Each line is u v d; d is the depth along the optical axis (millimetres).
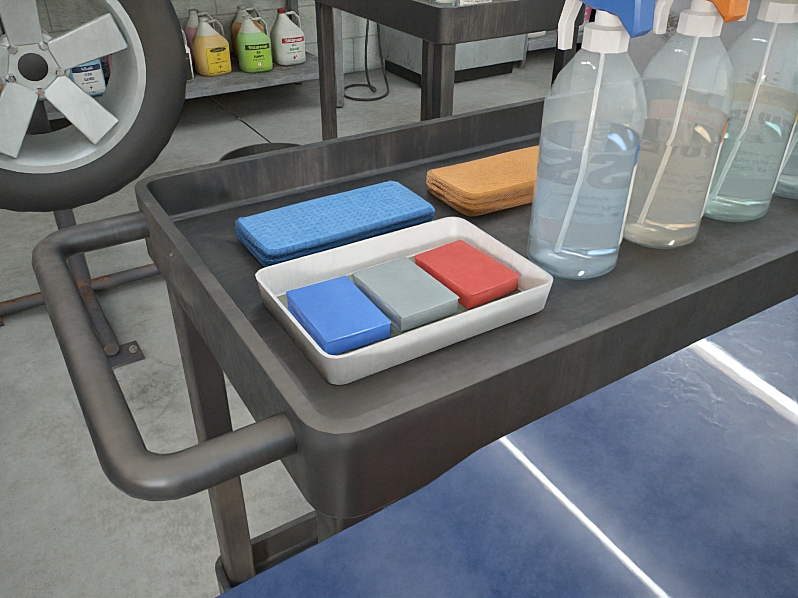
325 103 2186
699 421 367
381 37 4181
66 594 1266
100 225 674
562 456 347
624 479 335
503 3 1594
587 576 296
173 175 735
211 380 833
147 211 673
